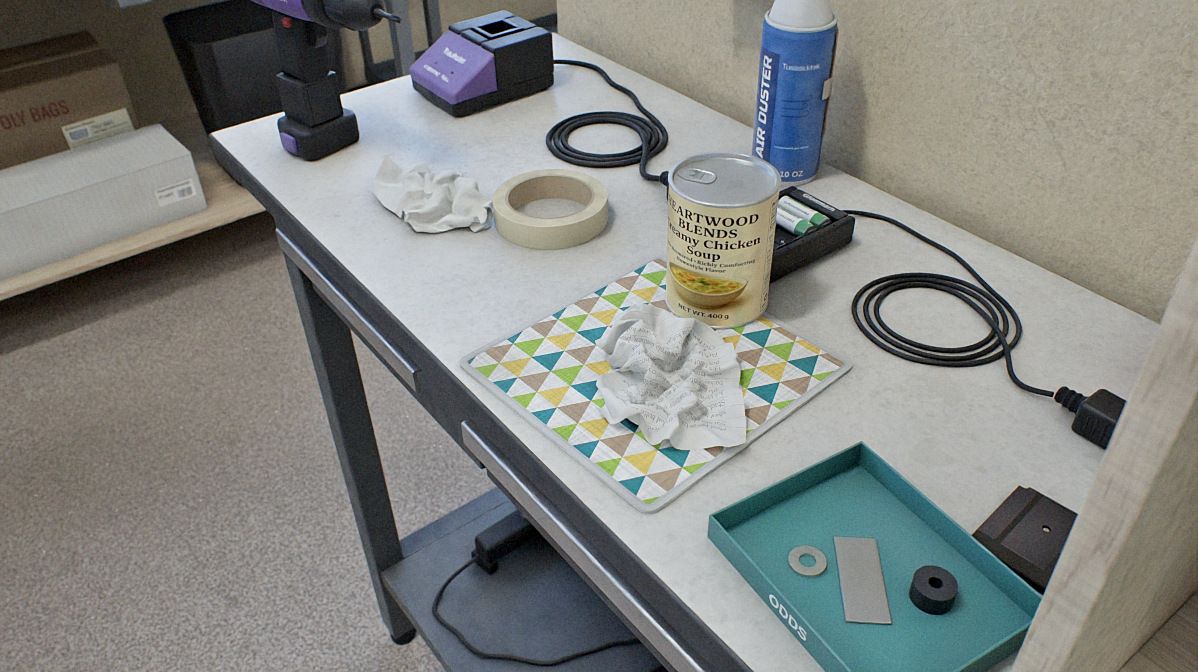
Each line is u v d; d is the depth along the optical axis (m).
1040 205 0.796
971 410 0.656
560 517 0.678
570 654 1.310
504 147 0.984
